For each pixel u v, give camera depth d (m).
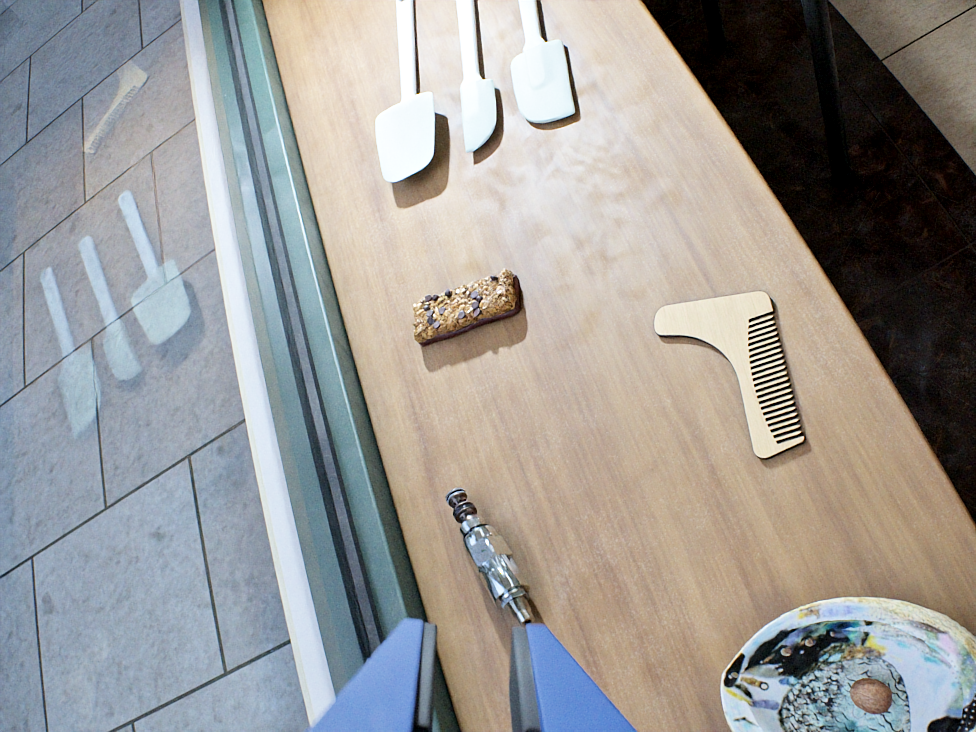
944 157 1.346
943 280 1.276
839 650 0.586
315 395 0.830
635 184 0.814
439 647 0.721
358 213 0.947
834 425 0.657
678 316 0.742
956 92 1.377
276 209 0.959
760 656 0.587
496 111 0.921
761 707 0.582
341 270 0.925
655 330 0.746
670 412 0.717
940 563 0.589
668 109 0.831
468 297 0.824
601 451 0.729
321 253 0.939
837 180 1.388
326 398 0.833
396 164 0.930
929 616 0.544
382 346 0.864
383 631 0.717
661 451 0.707
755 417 0.682
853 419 0.653
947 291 1.267
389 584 0.732
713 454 0.689
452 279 0.860
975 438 1.175
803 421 0.668
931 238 1.307
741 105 1.541
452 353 0.827
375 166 0.964
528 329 0.802
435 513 0.770
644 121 0.837
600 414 0.742
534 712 0.120
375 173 0.959
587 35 0.910
